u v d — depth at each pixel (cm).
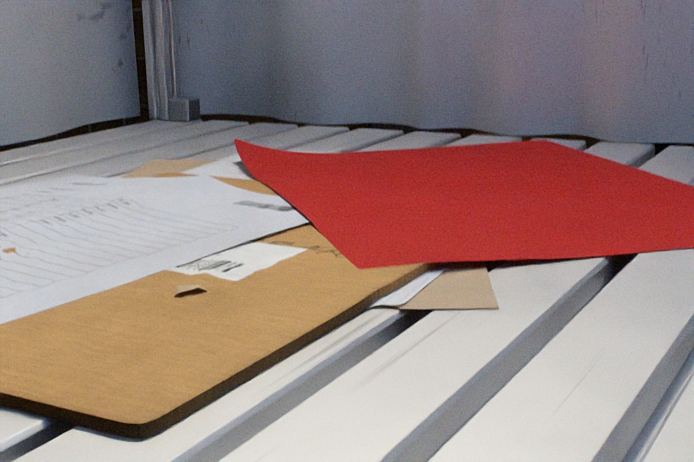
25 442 27.4
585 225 47.1
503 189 55.1
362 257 41.4
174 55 85.6
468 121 77.7
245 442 28.3
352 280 38.3
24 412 28.7
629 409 28.0
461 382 30.0
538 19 72.0
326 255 41.8
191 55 87.9
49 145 74.5
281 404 29.8
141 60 111.5
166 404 27.9
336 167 62.5
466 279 39.7
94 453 26.1
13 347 32.5
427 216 47.7
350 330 34.6
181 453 26.0
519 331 34.1
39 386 29.3
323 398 29.1
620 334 33.6
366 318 35.7
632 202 51.9
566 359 31.6
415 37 77.2
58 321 34.9
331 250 42.6
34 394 28.8
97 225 47.4
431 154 66.4
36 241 44.9
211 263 41.0
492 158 64.4
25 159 69.5
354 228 45.8
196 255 42.2
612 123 70.3
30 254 43.0
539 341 35.3
